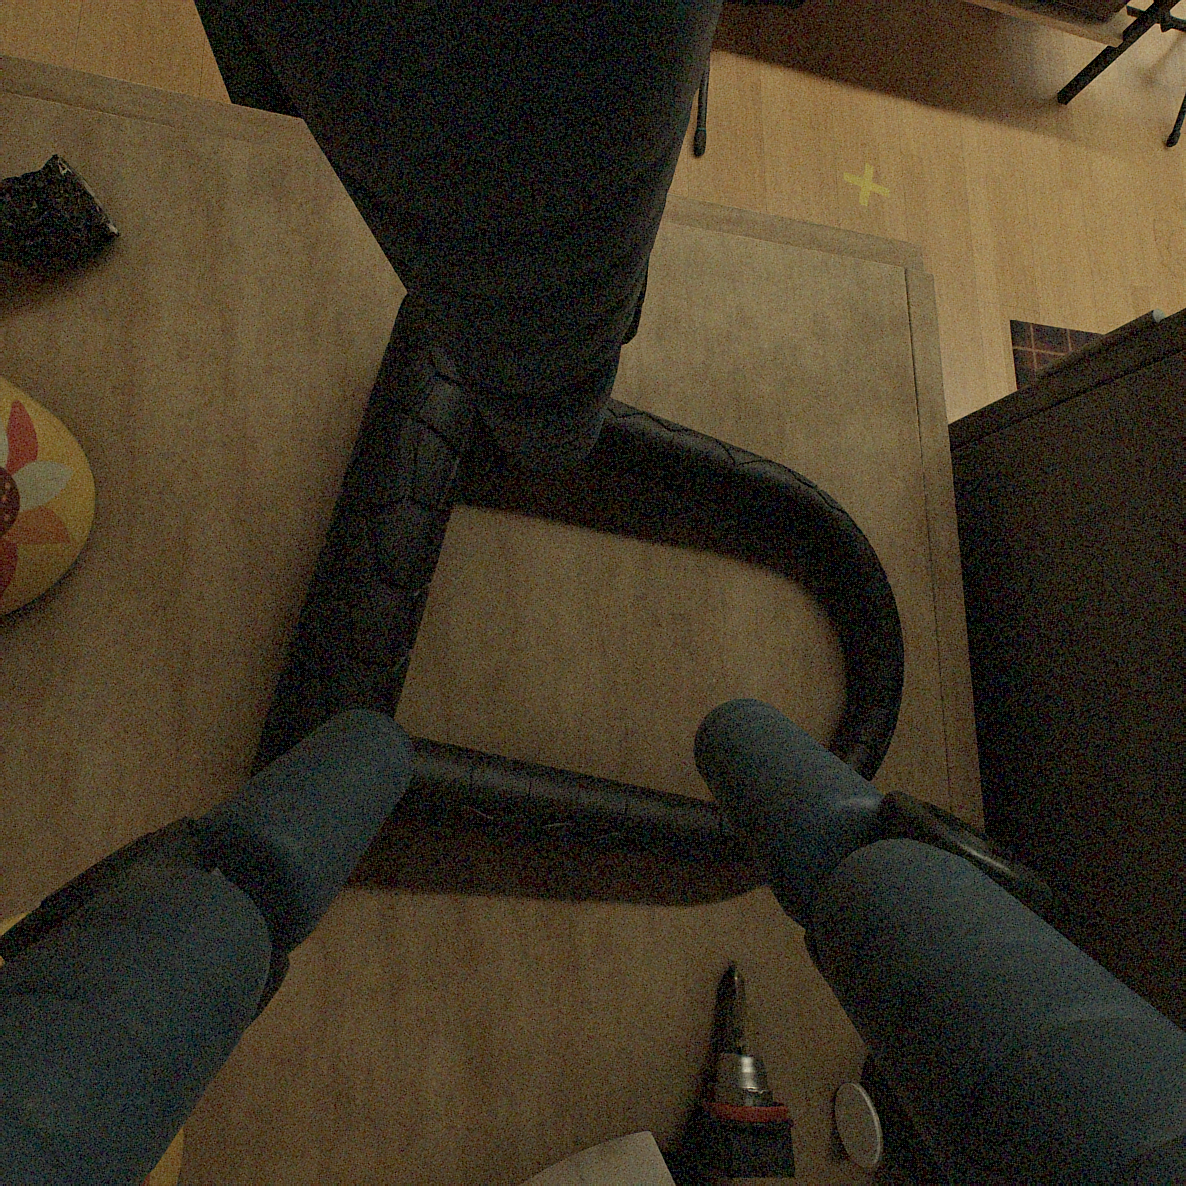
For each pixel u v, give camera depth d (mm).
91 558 206
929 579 288
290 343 233
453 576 235
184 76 1142
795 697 262
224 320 228
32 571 184
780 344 288
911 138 1572
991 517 302
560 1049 219
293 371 232
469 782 198
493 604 237
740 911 242
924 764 272
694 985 233
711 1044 232
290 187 242
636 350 268
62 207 205
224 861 57
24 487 169
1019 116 1681
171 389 220
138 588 208
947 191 1575
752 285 289
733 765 77
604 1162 209
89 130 227
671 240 282
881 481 290
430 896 216
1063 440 268
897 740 271
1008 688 289
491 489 243
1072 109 1737
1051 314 1599
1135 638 238
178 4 1160
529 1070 215
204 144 236
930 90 1613
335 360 236
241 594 216
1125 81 1811
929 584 288
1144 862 232
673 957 233
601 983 225
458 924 217
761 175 1436
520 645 237
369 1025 205
